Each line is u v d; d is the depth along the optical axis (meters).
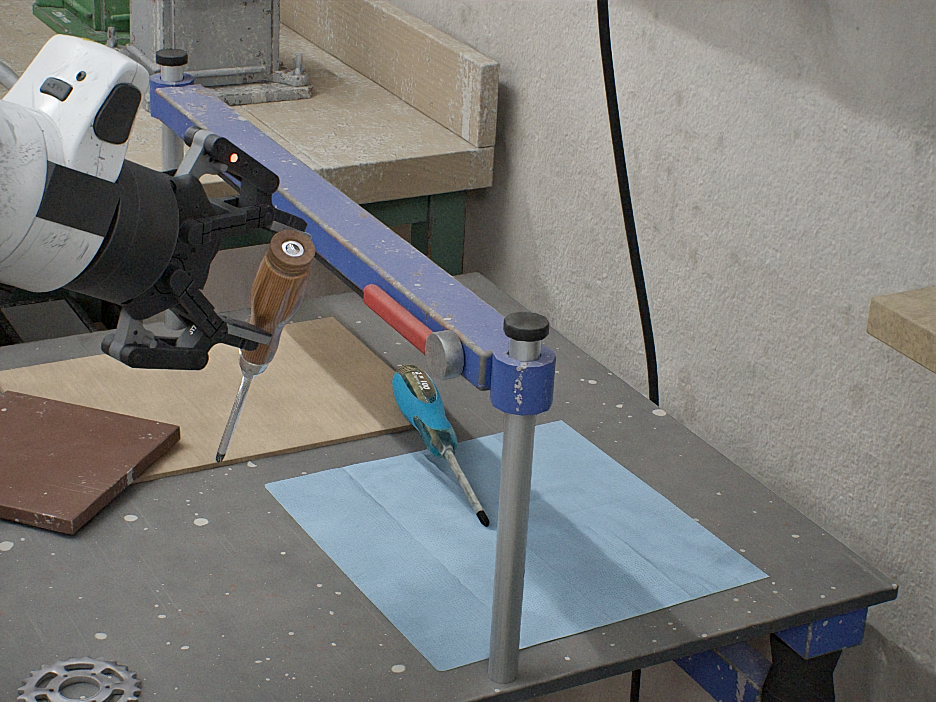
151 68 1.883
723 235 1.537
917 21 1.299
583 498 1.399
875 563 1.430
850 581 1.313
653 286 1.639
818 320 1.445
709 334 1.576
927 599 1.384
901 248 1.349
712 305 1.566
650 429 1.508
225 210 1.084
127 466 1.374
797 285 1.461
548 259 1.791
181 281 1.058
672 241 1.603
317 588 1.272
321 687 1.169
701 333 1.586
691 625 1.253
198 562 1.294
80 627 1.216
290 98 1.902
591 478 1.428
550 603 1.267
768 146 1.466
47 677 1.165
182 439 1.446
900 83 1.323
